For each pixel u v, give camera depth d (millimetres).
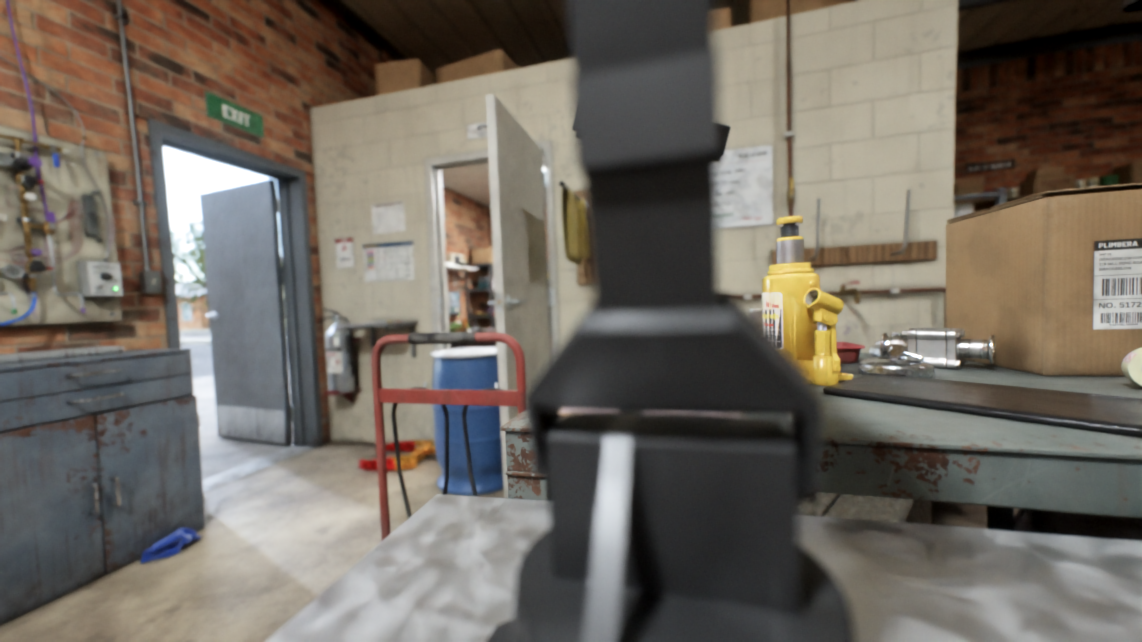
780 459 149
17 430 1573
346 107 3284
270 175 3159
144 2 2388
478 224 6090
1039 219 689
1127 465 371
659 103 128
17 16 1939
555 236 2912
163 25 2465
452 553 345
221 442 3578
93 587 1720
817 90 2468
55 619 1549
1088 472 378
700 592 159
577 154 137
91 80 2167
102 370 1786
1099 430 421
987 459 395
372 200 3267
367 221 3288
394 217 3223
